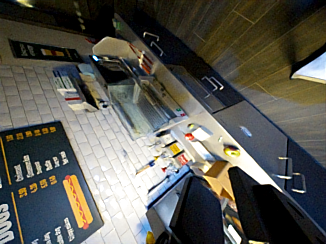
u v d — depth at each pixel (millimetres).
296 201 438
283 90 816
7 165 553
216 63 1106
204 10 983
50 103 829
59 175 611
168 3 1224
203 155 701
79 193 603
